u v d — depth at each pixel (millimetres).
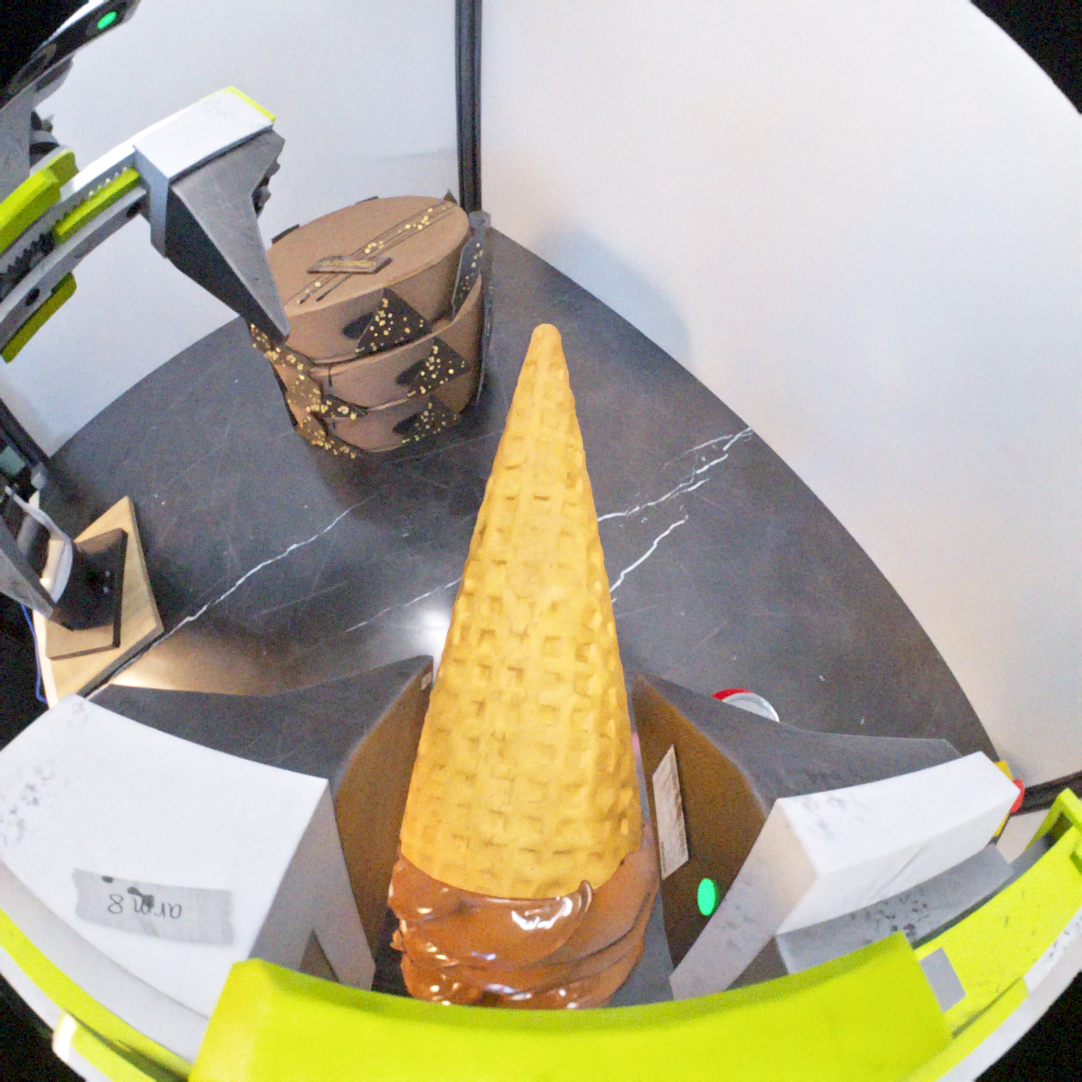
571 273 667
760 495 516
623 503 503
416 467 513
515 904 72
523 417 104
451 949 70
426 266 370
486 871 75
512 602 90
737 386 541
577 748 84
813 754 52
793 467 532
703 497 511
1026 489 263
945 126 143
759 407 529
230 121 81
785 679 425
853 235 301
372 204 452
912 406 350
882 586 472
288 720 52
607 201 517
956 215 199
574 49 360
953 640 410
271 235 565
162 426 537
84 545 420
